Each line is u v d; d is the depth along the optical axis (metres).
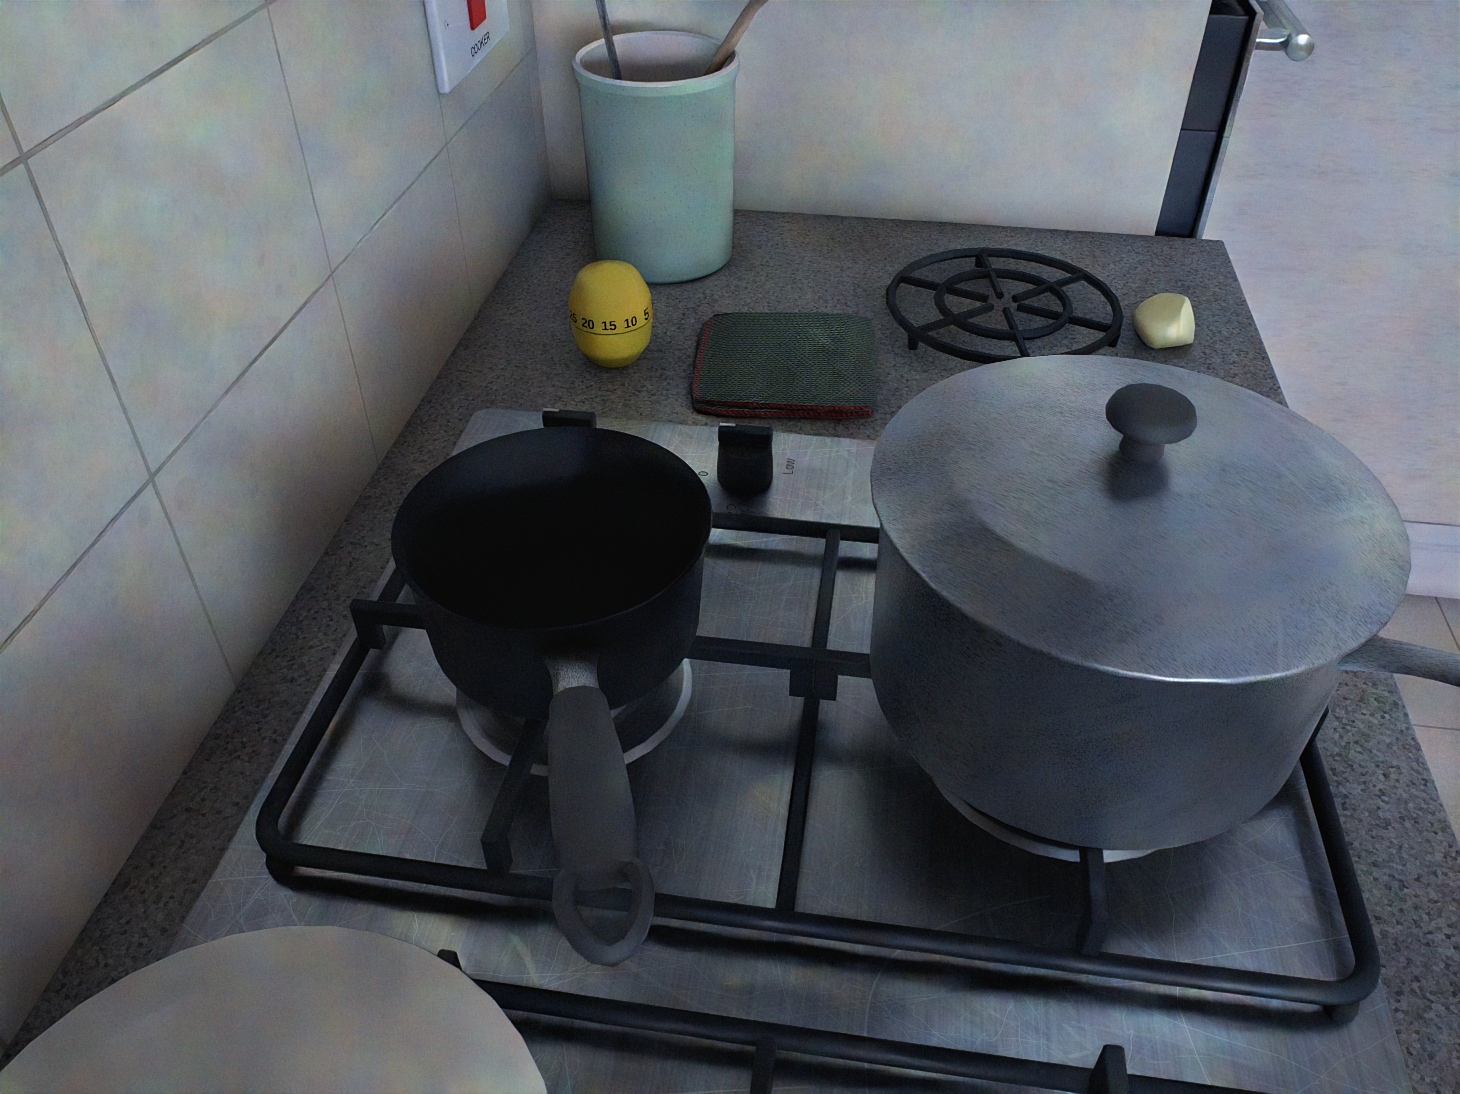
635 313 0.822
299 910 0.503
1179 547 0.423
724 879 0.515
